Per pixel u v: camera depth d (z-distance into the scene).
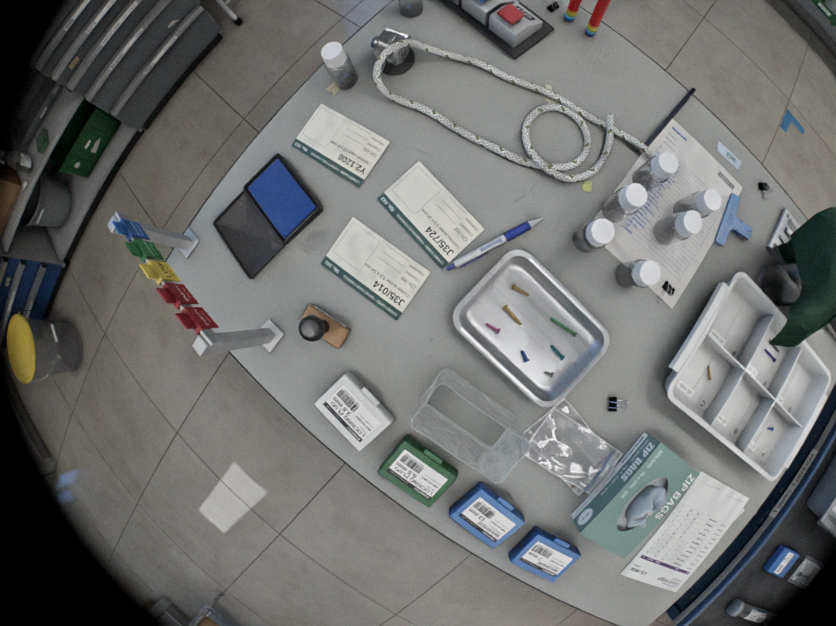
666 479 0.471
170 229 1.480
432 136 0.565
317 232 0.551
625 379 0.532
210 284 0.542
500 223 0.553
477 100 0.571
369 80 0.575
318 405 0.501
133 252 0.353
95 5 0.817
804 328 0.403
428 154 0.562
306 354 0.534
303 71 1.551
